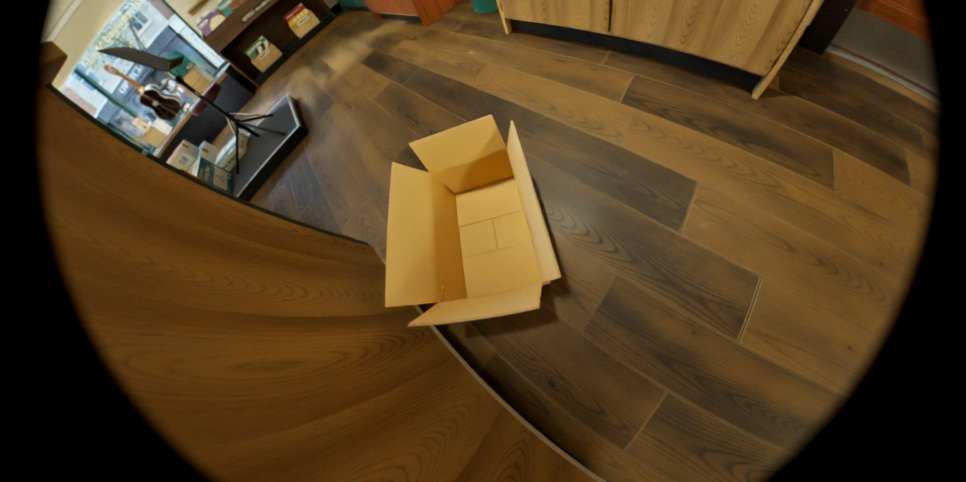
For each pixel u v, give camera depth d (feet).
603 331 1.323
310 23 8.686
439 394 0.843
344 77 5.034
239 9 6.368
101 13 3.163
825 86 1.523
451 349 1.285
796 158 1.380
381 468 0.365
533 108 2.721
